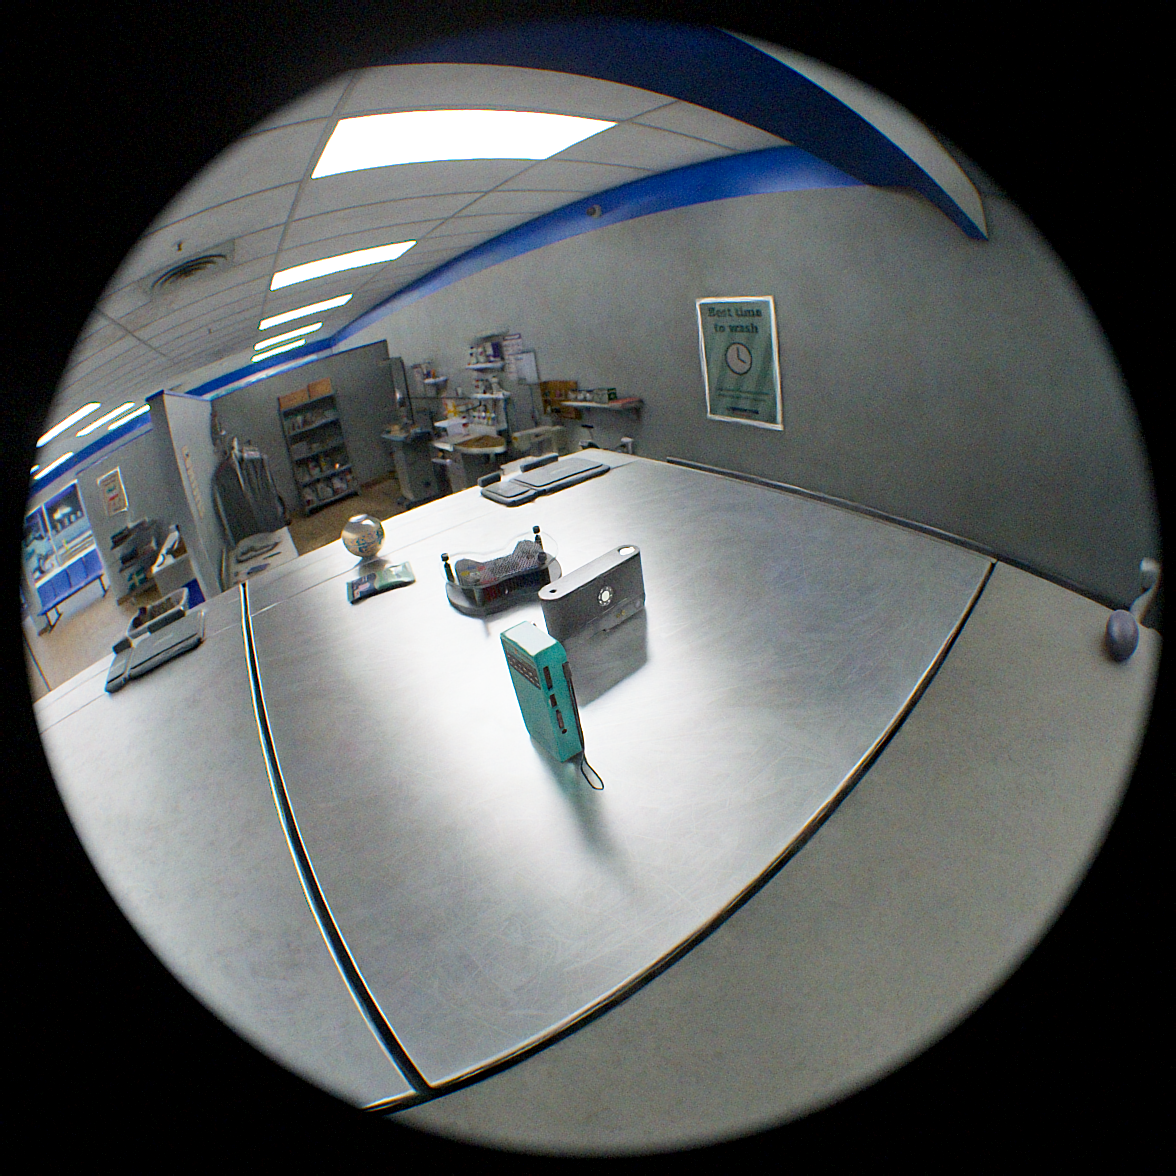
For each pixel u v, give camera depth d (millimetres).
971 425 1757
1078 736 315
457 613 687
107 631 4601
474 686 547
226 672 617
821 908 279
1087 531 1396
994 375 1552
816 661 505
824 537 746
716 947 271
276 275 2772
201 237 1378
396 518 1076
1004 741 352
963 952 203
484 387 4960
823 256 1954
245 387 5910
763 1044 197
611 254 3021
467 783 426
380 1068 186
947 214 1063
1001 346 1456
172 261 1434
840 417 2333
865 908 267
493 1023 230
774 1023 210
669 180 2361
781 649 532
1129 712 299
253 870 330
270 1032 190
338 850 360
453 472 5041
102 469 4650
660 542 796
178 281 1720
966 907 233
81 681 626
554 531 885
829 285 2019
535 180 2323
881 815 333
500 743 467
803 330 2268
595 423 3949
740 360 2664
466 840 371
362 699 543
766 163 1858
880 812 336
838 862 308
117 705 553
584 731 470
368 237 2738
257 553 3181
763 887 308
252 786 423
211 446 4572
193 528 2443
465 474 4831
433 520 1024
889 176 1313
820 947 251
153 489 5387
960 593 561
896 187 1431
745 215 2149
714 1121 151
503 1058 209
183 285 1827
